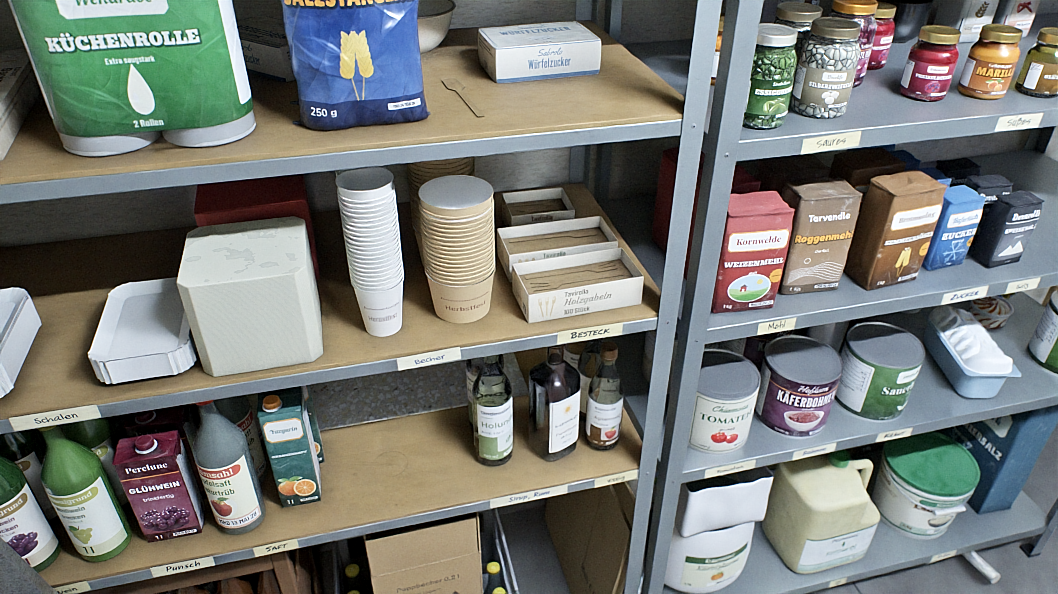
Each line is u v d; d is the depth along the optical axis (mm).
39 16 818
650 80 1162
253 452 1353
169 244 1408
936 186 1304
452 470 1433
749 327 1312
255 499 1294
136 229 1461
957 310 1776
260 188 1247
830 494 1765
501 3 1405
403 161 980
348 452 1469
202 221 1188
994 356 1618
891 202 1293
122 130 902
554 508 2091
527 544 2110
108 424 1266
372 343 1169
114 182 900
